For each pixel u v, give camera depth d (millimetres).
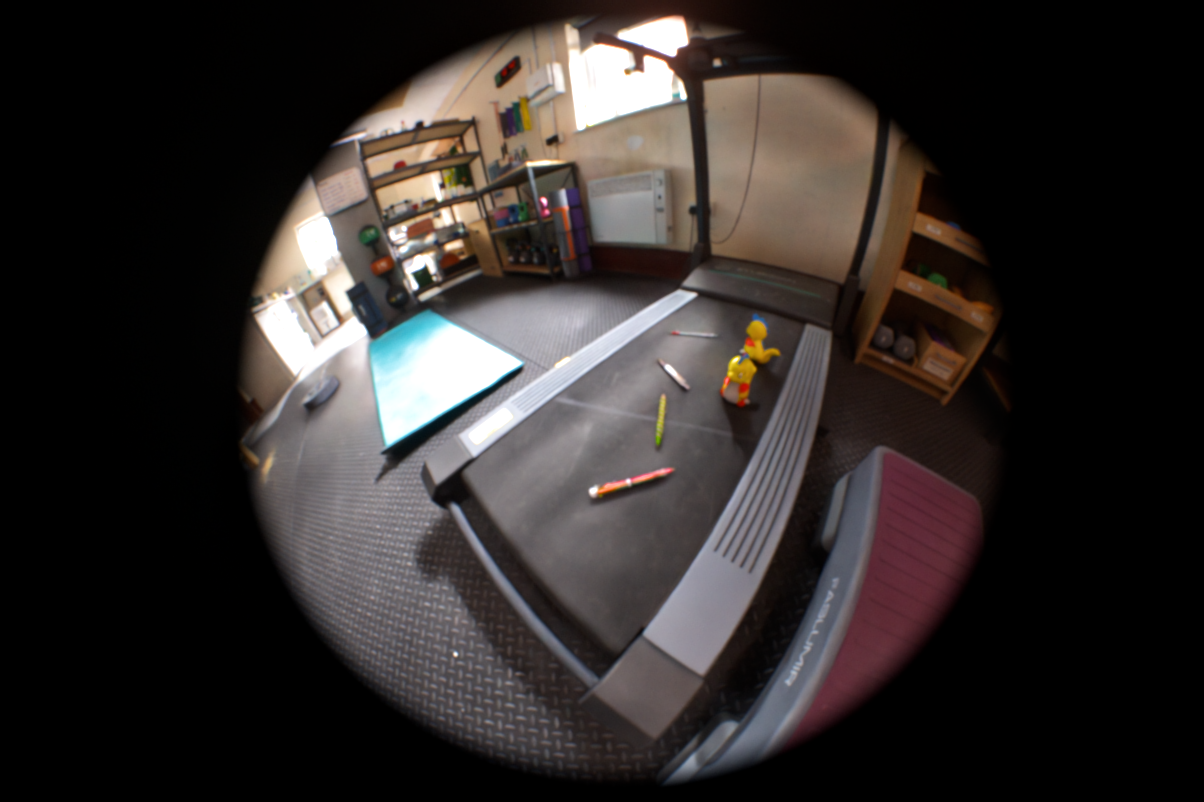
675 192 1186
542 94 1016
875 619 151
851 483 353
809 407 465
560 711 228
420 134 1283
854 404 632
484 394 831
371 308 1496
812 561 366
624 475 407
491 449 470
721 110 735
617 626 246
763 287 842
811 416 447
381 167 2231
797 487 347
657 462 419
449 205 2082
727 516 333
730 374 446
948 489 222
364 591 336
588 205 1595
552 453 452
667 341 702
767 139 729
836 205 741
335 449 683
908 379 656
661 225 1289
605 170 1324
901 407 592
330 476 583
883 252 637
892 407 599
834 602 201
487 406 782
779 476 367
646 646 219
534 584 396
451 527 480
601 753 173
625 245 1644
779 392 516
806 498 461
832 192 716
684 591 267
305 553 361
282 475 573
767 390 520
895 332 709
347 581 342
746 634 301
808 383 518
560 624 342
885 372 718
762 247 1102
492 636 319
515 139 1489
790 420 447
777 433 429
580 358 667
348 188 987
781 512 323
